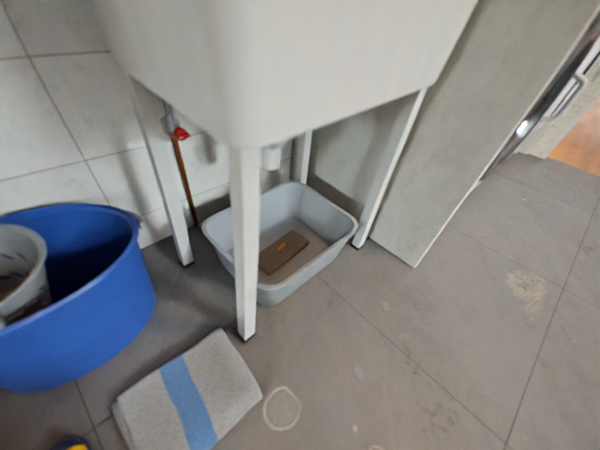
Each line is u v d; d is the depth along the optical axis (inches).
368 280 34.28
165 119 27.36
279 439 22.48
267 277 32.81
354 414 24.18
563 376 28.70
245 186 14.26
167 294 30.22
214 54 9.71
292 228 39.26
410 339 29.46
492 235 42.90
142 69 14.97
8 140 20.91
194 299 30.08
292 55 10.83
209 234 30.57
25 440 21.17
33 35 18.87
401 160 30.79
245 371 24.69
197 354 25.38
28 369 20.13
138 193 29.86
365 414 24.27
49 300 21.68
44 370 21.06
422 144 28.41
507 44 21.04
